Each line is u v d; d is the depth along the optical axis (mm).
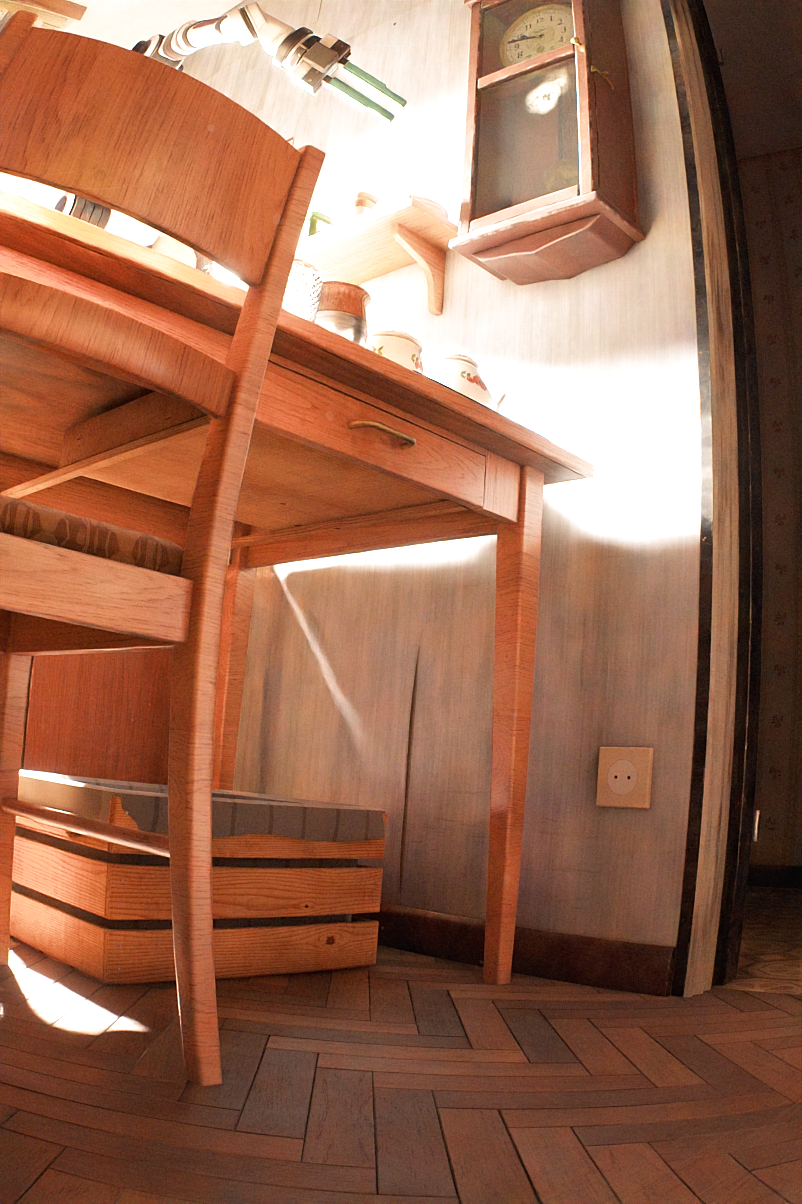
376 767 1697
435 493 1309
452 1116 728
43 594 745
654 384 1450
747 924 1990
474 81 1640
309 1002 1125
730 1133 651
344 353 1096
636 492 1442
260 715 1928
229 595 1849
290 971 1276
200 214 797
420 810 1614
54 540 783
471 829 1538
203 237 805
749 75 2805
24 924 1209
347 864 1403
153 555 854
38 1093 638
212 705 841
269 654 1941
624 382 1488
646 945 1287
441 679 1634
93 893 1105
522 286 1663
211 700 841
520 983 1332
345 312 1161
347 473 1292
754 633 1403
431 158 1889
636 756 1356
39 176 687
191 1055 758
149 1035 882
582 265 1551
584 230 1452
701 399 1389
